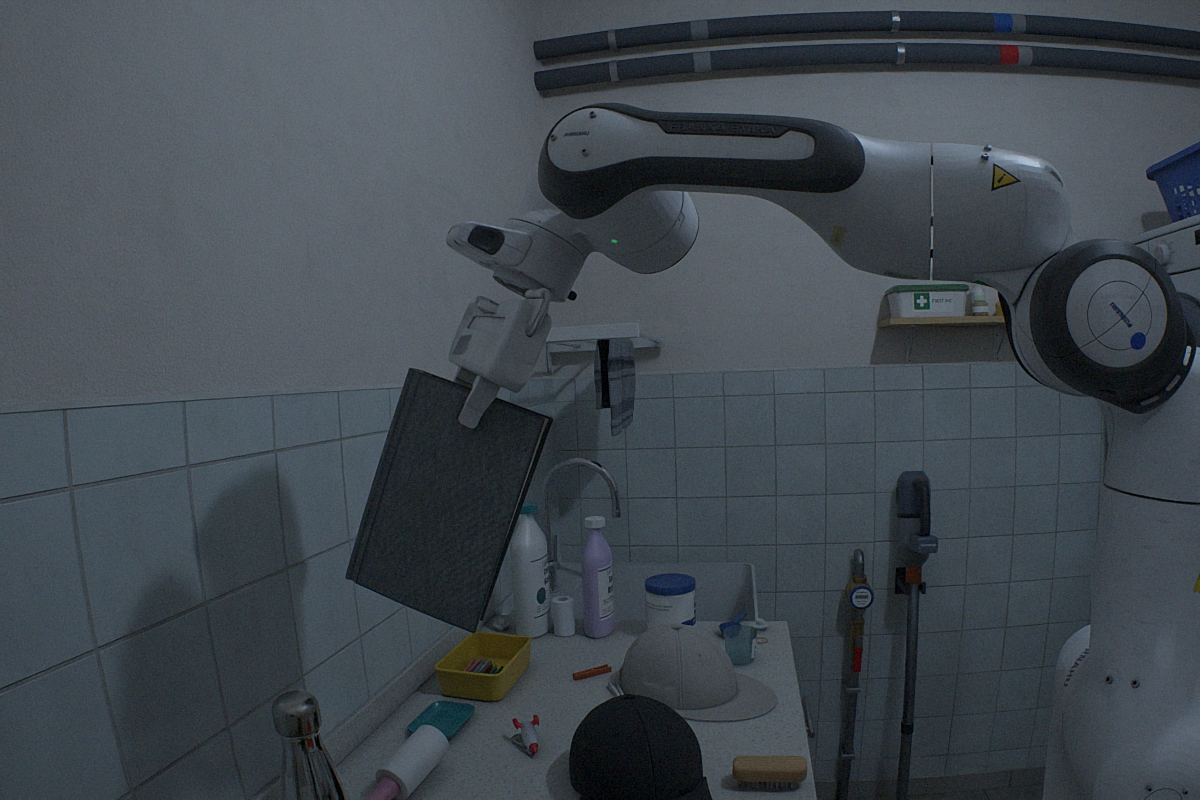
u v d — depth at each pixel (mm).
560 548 2047
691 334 1936
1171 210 1359
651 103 1918
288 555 776
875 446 1839
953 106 1726
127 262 538
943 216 426
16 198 411
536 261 595
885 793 1868
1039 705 1755
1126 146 1607
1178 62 1460
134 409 548
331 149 882
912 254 453
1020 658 1766
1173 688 333
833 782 1904
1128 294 325
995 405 1755
